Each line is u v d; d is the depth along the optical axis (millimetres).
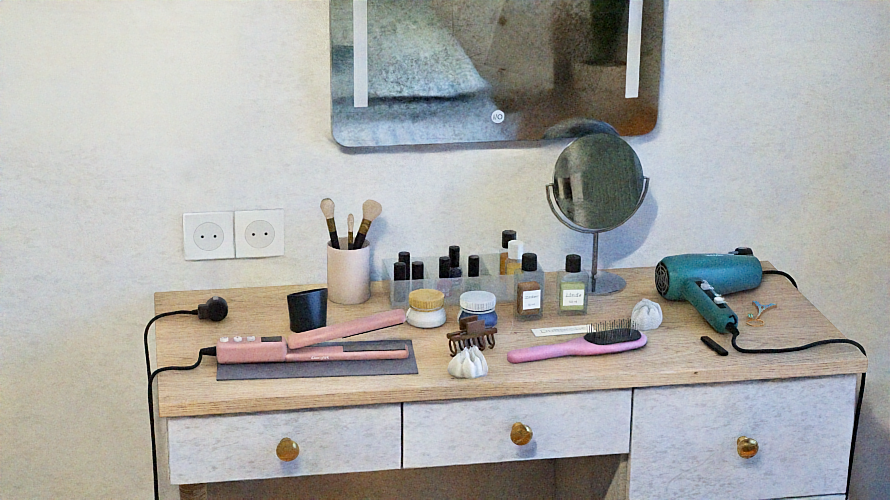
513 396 2578
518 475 3147
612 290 2899
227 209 2882
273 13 2786
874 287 3146
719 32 2930
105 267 2878
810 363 2638
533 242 2999
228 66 2802
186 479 2530
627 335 2672
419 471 3109
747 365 2623
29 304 2877
